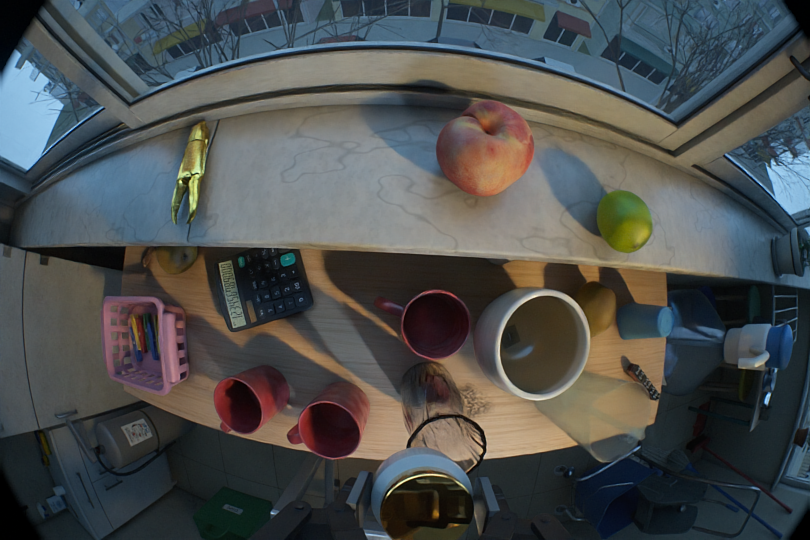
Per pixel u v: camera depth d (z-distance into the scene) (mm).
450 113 297
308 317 411
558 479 1137
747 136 165
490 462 1143
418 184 284
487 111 215
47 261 378
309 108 291
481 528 104
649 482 738
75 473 303
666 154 287
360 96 279
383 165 285
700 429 1179
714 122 186
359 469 1117
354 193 281
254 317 391
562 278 434
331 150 285
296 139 286
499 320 295
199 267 411
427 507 116
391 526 109
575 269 437
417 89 286
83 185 267
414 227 279
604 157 302
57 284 435
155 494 777
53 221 254
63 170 247
